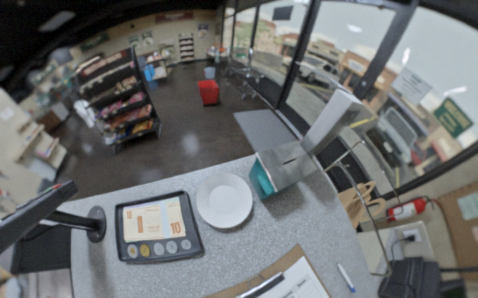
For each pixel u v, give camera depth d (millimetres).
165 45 3189
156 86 2423
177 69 3559
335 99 120
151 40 2787
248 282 113
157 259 110
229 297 93
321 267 125
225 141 1421
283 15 847
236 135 1506
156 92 2175
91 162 863
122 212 145
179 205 185
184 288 93
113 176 876
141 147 1199
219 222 169
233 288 106
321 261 134
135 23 1698
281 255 151
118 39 1773
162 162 1128
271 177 156
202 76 2923
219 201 201
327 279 103
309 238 170
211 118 1670
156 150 1209
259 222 191
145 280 80
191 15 2609
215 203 198
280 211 207
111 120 912
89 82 422
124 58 560
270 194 170
